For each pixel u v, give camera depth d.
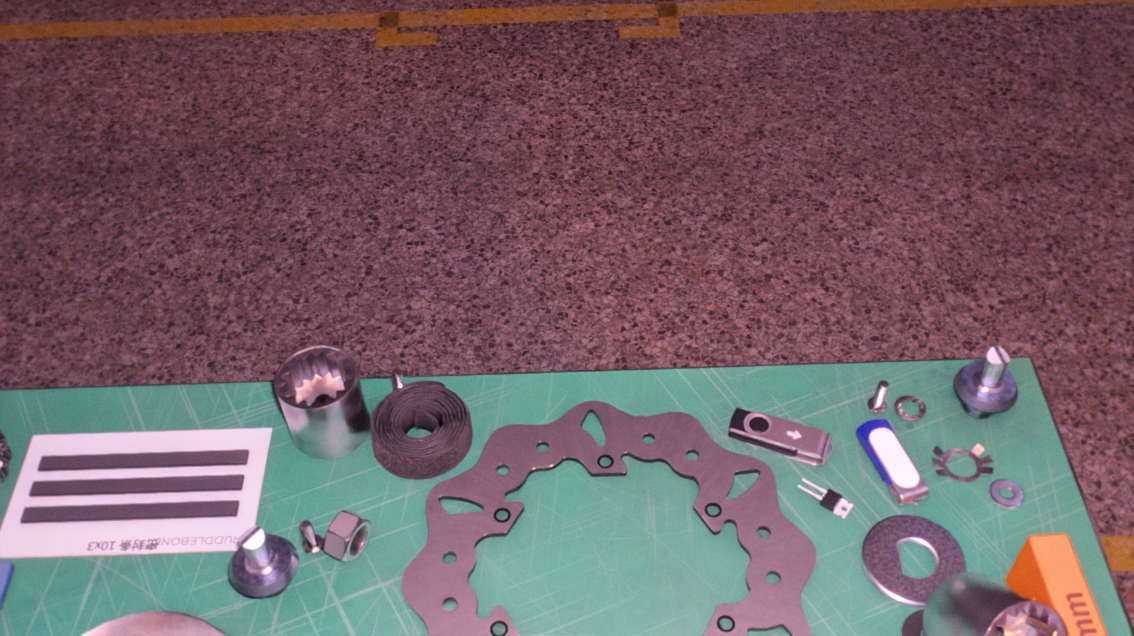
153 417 0.673
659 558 0.605
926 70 2.130
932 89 2.092
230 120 2.080
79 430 0.668
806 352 1.692
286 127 2.063
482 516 0.618
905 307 1.746
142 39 2.251
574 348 1.708
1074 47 2.165
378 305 1.773
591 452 0.644
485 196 1.931
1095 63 2.132
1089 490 1.526
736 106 2.073
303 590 0.597
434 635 0.574
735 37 2.211
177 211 1.924
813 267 1.806
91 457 0.650
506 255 1.838
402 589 0.591
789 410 0.666
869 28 2.220
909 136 2.007
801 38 2.204
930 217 1.873
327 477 0.643
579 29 2.240
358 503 0.631
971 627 0.519
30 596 0.598
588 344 1.712
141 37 2.256
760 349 1.698
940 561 0.595
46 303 1.792
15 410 0.679
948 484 0.631
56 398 0.684
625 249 1.841
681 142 2.011
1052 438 0.649
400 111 2.085
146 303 1.787
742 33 2.219
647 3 2.293
